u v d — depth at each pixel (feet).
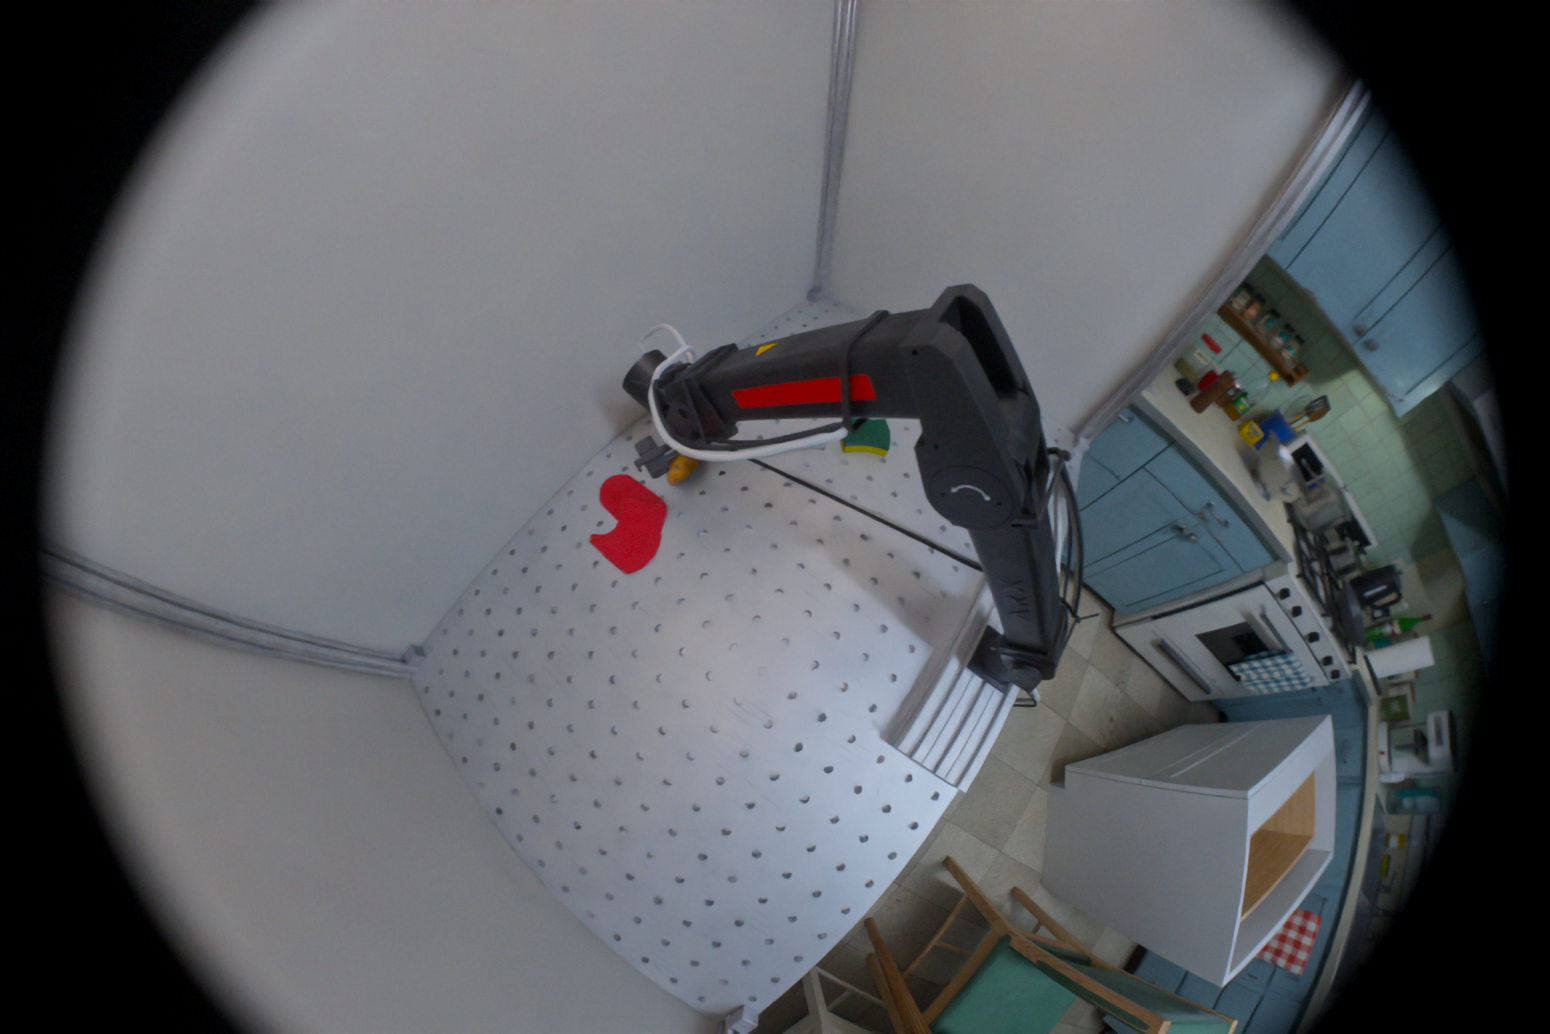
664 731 1.333
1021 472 0.484
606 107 0.691
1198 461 1.814
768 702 1.364
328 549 0.760
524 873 0.907
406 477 0.988
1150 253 0.925
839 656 1.448
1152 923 0.938
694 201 1.299
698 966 0.807
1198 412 1.929
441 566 1.332
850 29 0.820
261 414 0.386
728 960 0.830
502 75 0.381
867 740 1.287
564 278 1.112
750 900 0.976
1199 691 2.823
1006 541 0.635
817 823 1.135
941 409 0.452
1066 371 1.804
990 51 0.637
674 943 0.859
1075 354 1.675
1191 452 1.834
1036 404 0.559
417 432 0.950
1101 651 3.782
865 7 0.681
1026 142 0.945
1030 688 0.983
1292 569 1.292
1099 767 2.489
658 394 1.089
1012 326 1.869
